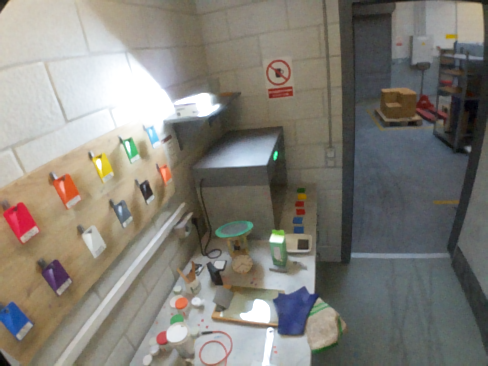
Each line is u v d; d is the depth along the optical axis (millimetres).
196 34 1654
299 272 1247
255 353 926
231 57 1762
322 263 2431
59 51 731
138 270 1040
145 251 1101
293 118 1866
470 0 1264
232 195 1398
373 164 4064
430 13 6582
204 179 1386
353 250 2510
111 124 957
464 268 1848
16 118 613
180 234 1360
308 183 2089
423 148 4294
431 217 2715
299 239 1447
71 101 784
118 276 963
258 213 1415
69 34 761
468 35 6538
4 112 579
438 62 7149
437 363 1440
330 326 932
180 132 1398
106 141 905
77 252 770
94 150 852
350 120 1766
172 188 1313
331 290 2145
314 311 1018
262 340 969
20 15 584
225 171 1330
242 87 1845
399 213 2883
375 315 1862
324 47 1598
